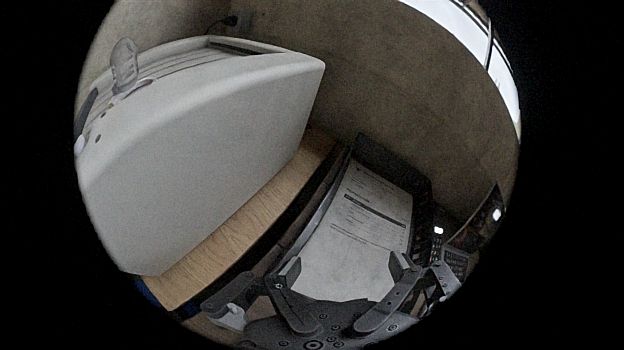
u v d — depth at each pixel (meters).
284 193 0.240
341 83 0.322
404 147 0.292
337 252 0.165
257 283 0.060
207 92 0.067
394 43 0.208
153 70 0.138
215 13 0.345
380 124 0.310
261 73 0.098
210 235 0.149
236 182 0.142
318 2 0.243
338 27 0.257
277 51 0.185
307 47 0.322
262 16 0.334
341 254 0.162
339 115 0.364
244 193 0.175
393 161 0.300
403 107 0.259
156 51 0.161
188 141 0.068
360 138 0.330
